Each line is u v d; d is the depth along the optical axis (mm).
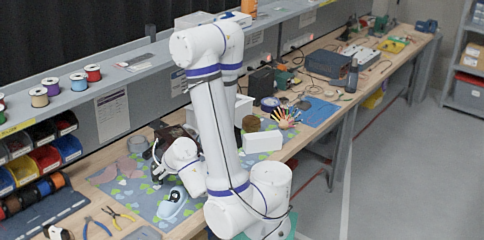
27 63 1922
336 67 3141
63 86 1826
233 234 1541
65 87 1818
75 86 1781
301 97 2787
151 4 2488
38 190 1880
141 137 2358
